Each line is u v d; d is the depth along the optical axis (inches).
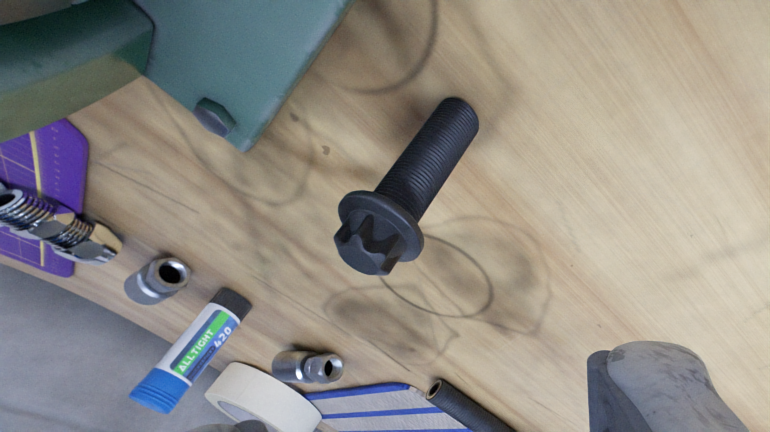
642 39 5.76
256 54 7.11
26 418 20.36
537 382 13.58
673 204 7.45
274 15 6.50
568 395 13.59
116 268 17.07
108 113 10.23
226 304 15.06
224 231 12.56
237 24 6.82
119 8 7.01
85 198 13.56
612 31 5.79
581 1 5.64
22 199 13.23
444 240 9.89
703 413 2.11
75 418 21.00
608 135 6.89
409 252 6.34
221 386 20.39
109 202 13.32
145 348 22.69
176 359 14.03
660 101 6.27
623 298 9.55
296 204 10.60
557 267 9.45
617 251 8.60
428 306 12.21
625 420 2.17
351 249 5.85
